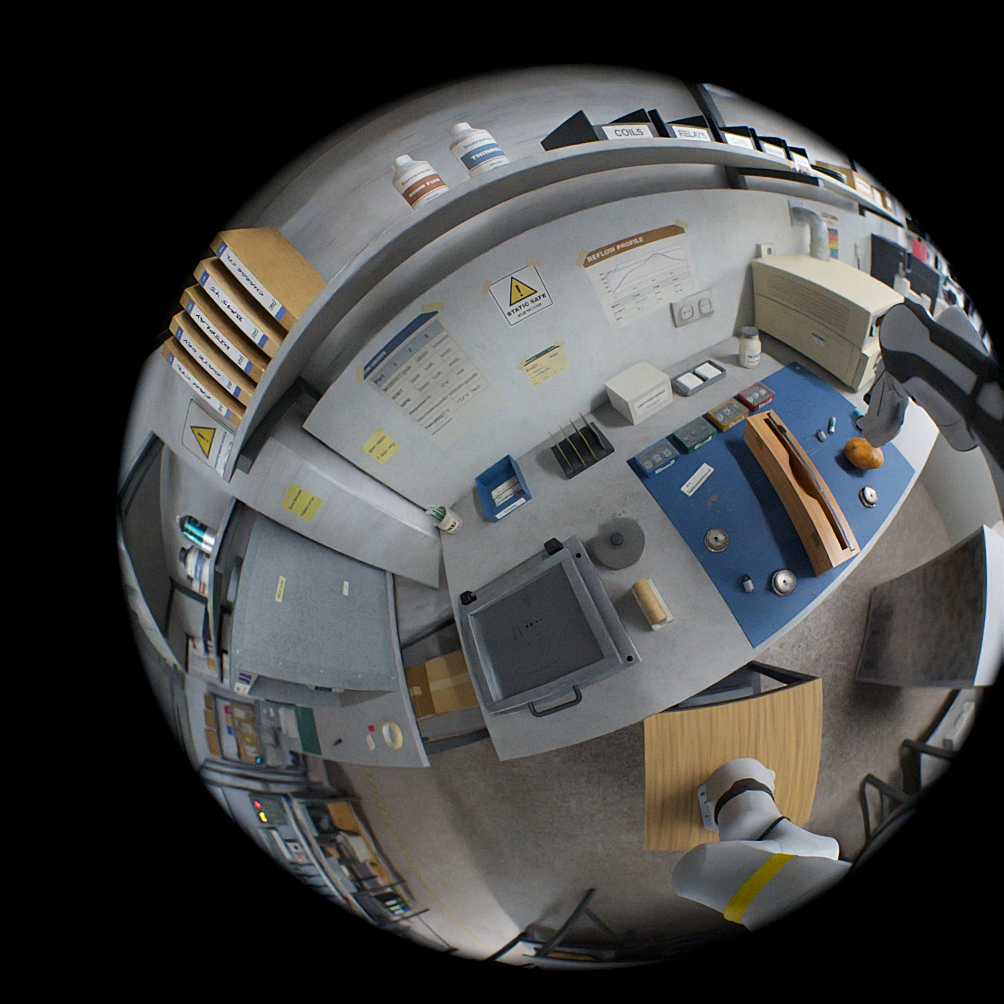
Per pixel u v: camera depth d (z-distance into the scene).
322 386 0.418
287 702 0.439
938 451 0.517
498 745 0.441
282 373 0.194
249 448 0.211
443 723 1.253
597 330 0.552
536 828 0.875
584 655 0.445
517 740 0.435
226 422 0.214
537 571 0.534
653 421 0.641
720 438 0.548
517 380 0.586
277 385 0.209
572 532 0.597
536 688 0.431
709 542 0.456
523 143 0.163
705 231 0.371
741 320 0.628
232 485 0.298
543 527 0.633
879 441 0.215
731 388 0.592
